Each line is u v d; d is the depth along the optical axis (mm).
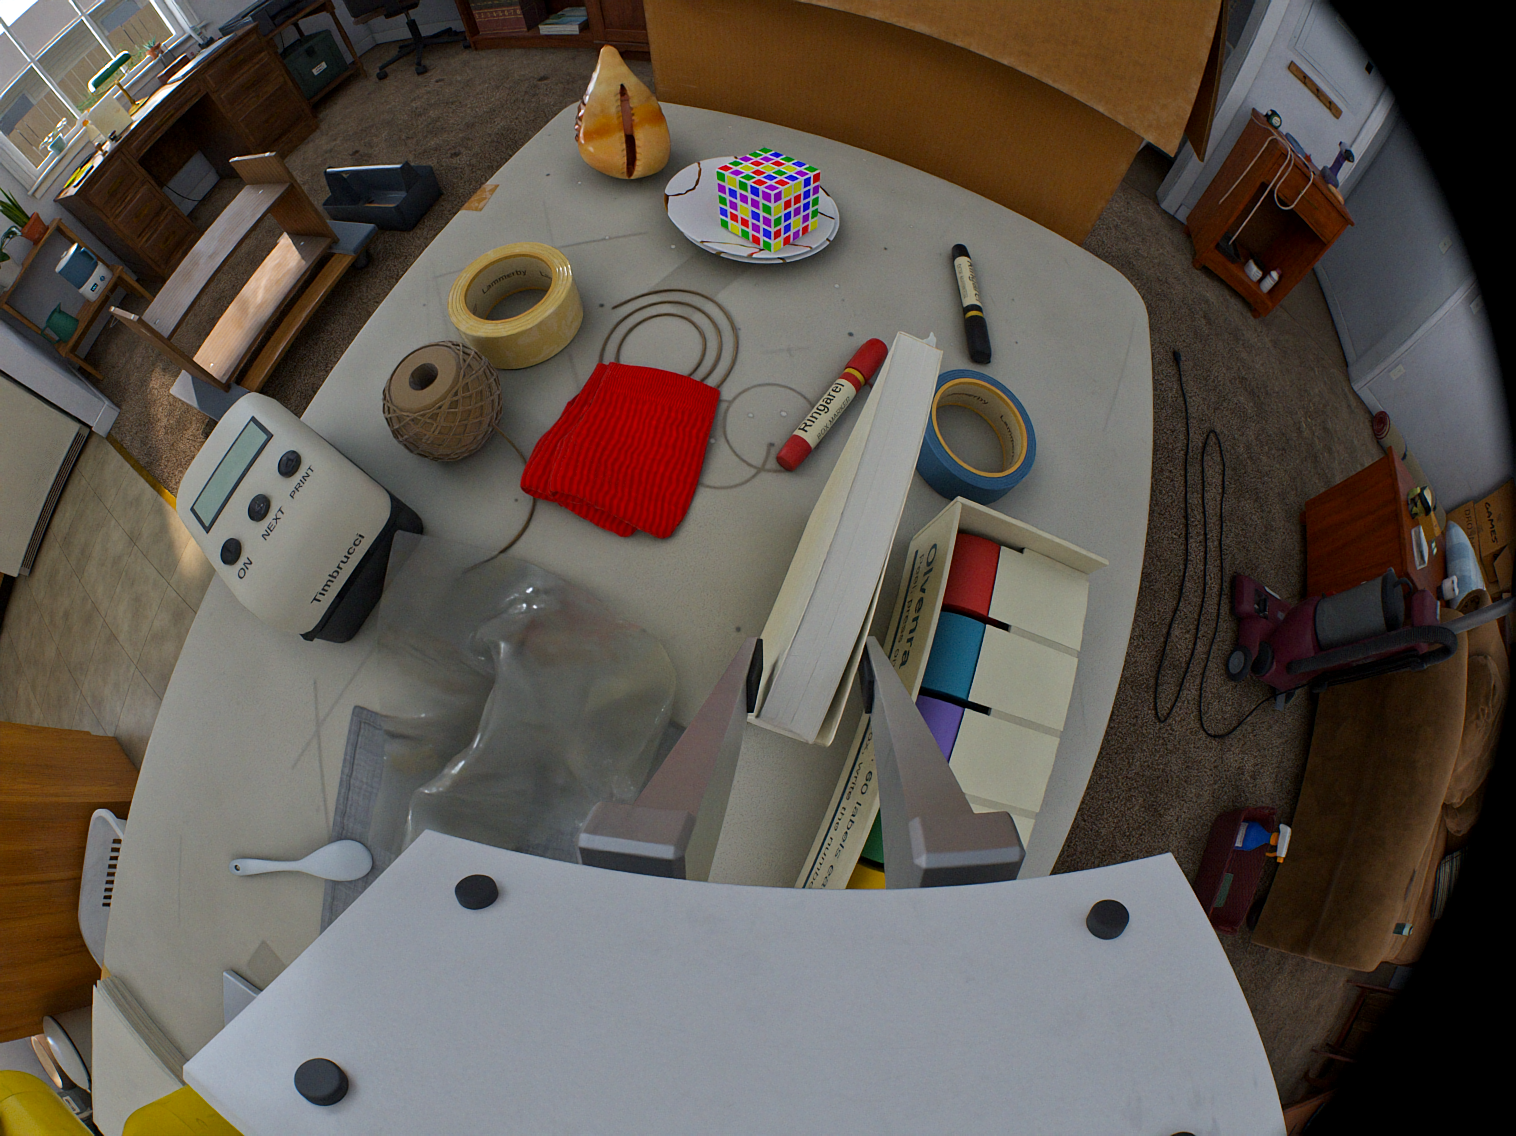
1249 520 938
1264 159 580
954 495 362
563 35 1810
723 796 117
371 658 398
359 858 344
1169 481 1022
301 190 1197
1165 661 913
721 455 405
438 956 55
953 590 299
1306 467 914
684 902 63
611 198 500
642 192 497
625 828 82
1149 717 887
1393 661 298
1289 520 897
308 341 1499
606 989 50
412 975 51
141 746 1205
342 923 59
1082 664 323
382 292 1507
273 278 1396
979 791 261
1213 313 1124
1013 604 287
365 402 466
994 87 360
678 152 513
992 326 407
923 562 321
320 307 1543
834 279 438
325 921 341
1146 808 827
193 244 1796
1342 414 899
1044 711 267
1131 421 364
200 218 1980
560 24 1759
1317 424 932
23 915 622
